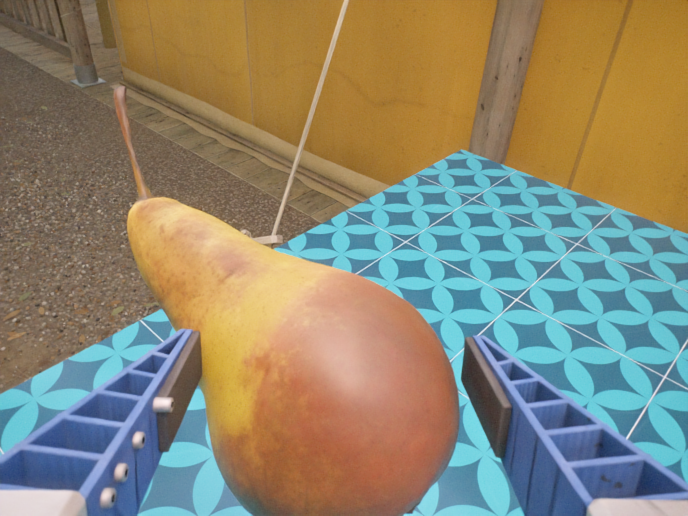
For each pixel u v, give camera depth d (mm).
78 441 99
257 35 2311
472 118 1767
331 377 118
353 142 2181
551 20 1472
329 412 116
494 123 1480
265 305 134
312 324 125
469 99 1745
